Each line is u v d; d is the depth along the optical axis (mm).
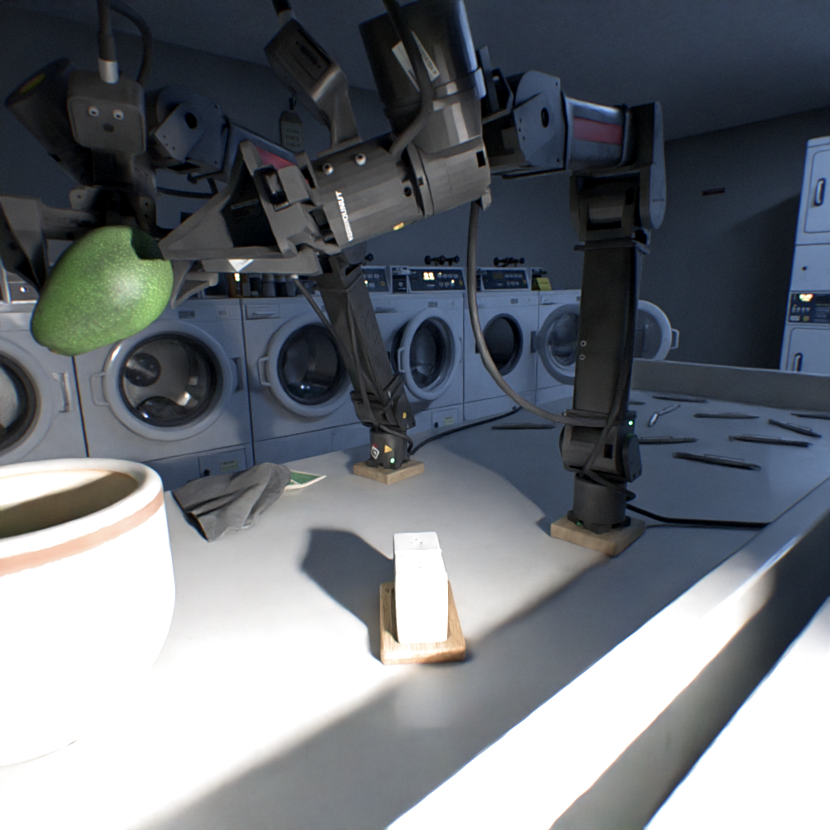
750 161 4831
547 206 5118
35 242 385
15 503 469
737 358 5152
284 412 2813
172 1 2628
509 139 373
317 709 416
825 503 576
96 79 388
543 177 5025
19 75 2698
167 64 3073
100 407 2302
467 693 430
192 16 2775
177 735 394
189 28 2901
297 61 341
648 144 558
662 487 857
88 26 2832
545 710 302
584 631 505
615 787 305
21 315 2091
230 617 536
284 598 567
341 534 712
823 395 1342
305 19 2826
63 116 432
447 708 415
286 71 338
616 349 606
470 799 250
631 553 649
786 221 4691
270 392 2749
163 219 3185
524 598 560
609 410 617
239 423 2678
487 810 245
